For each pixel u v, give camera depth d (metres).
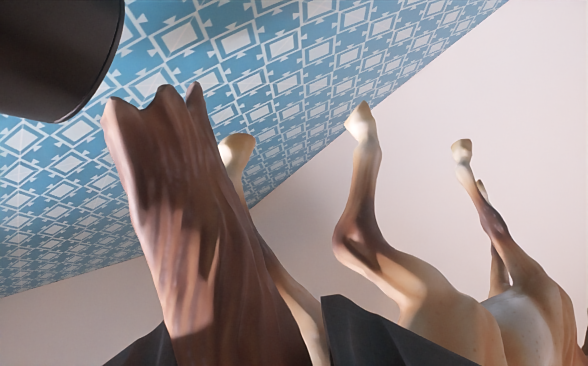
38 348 0.484
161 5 0.191
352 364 0.057
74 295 0.574
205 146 0.075
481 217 0.151
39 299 0.526
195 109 0.073
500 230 0.146
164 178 0.066
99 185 0.354
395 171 0.553
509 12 0.389
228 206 0.072
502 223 0.146
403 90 0.518
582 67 0.341
